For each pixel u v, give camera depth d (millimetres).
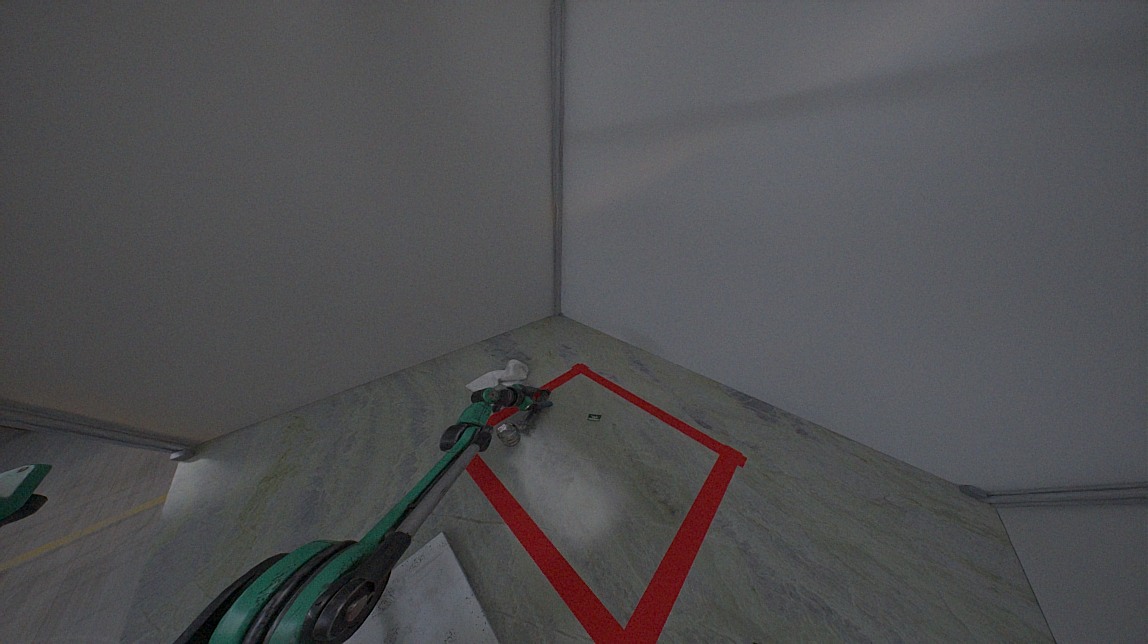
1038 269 261
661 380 651
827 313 405
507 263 676
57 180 242
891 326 363
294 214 359
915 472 442
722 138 367
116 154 252
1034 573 318
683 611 288
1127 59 188
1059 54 201
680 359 694
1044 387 303
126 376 351
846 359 425
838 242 349
